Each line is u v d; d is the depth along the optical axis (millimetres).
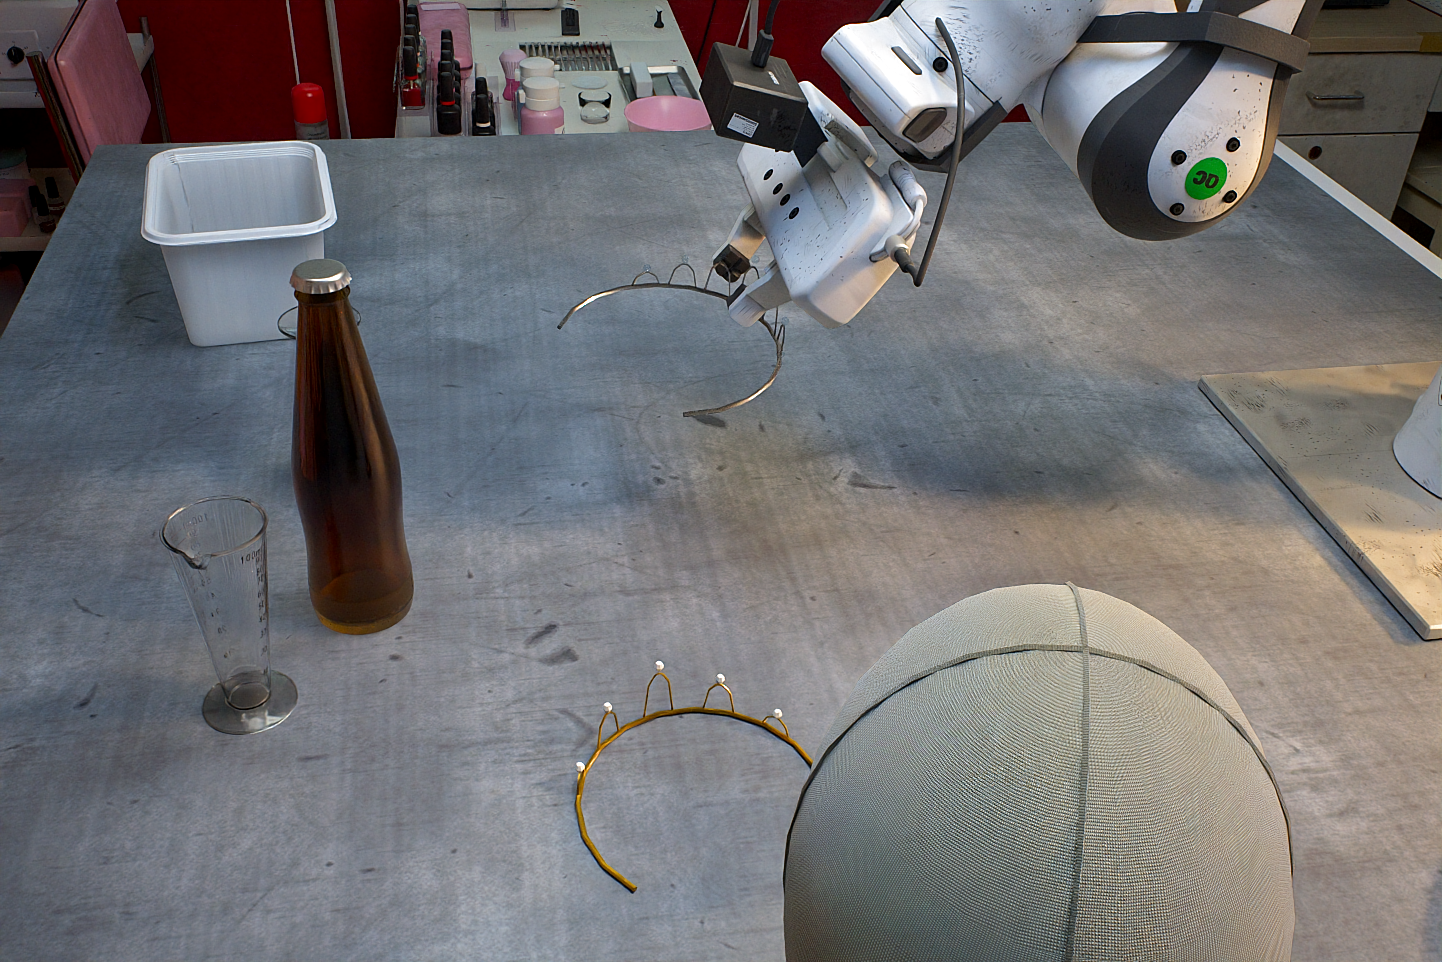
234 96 2857
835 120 853
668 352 1140
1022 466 1022
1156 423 1080
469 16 2407
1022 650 398
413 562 900
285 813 724
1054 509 978
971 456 1030
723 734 783
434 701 796
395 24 2827
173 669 809
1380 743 799
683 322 1184
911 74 756
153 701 787
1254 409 1080
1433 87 2614
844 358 1144
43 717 773
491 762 759
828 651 845
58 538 905
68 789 731
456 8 2247
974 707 389
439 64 1979
